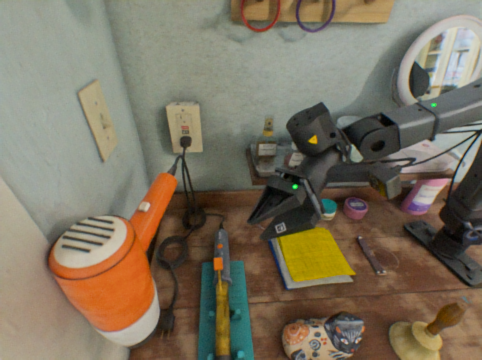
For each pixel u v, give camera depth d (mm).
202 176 674
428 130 383
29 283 216
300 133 390
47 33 278
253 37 474
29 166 245
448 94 393
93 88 366
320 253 593
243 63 501
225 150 628
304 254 590
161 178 377
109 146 414
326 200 709
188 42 471
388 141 398
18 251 205
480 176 466
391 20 474
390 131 387
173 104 524
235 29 463
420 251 619
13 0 232
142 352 434
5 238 193
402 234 663
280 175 419
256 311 494
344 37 486
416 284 547
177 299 511
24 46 244
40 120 263
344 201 756
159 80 510
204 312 487
